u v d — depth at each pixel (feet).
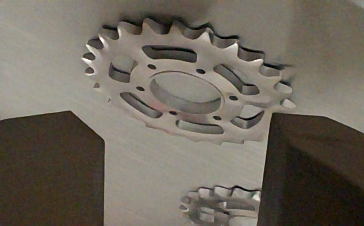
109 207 1.192
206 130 0.832
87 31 0.728
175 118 0.815
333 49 0.646
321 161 0.382
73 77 0.823
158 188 1.059
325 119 0.477
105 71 0.762
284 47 0.663
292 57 0.674
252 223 1.085
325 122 0.469
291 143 0.413
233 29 0.659
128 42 0.699
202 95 0.782
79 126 0.430
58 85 0.850
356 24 0.607
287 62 0.683
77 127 0.428
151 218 1.186
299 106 0.749
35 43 0.777
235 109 0.761
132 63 0.760
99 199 0.386
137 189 1.085
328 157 0.389
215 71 0.707
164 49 0.720
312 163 0.390
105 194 1.142
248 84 0.737
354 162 0.383
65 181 0.339
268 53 0.678
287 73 0.700
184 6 0.648
